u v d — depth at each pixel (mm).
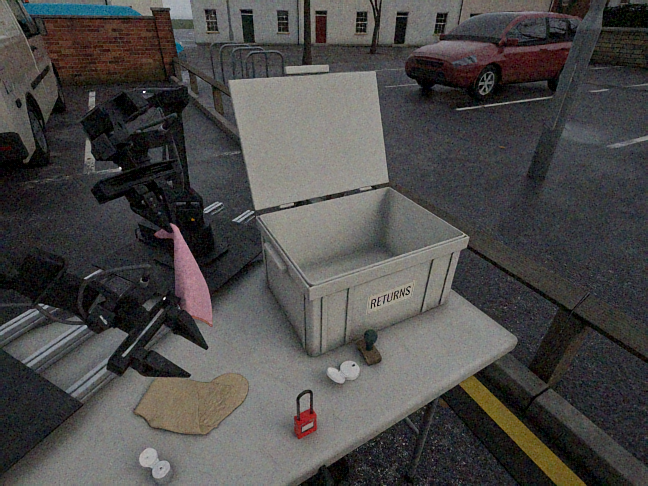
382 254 1096
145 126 540
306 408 671
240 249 1056
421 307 872
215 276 946
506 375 1500
